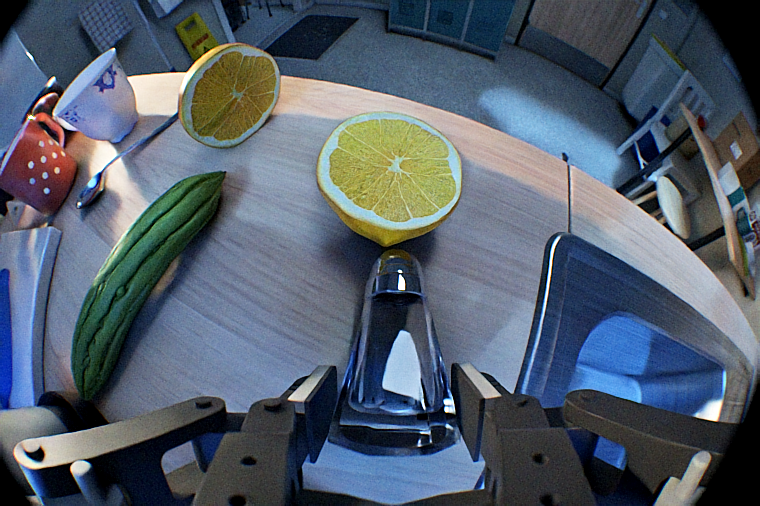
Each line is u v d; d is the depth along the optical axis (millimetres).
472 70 1518
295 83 189
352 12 1869
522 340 121
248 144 168
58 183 150
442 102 1391
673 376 166
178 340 125
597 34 1148
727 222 318
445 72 1500
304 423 63
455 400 86
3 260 129
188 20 997
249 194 154
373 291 107
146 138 173
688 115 501
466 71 1511
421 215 113
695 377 128
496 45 1432
